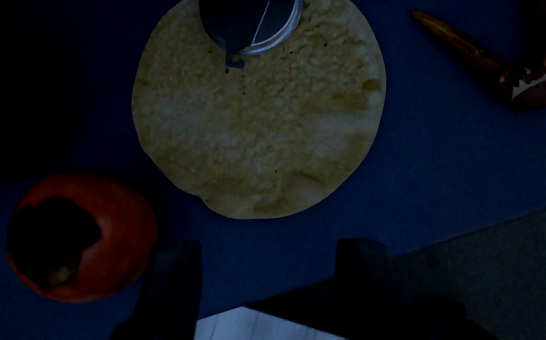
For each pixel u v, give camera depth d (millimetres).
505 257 1018
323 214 342
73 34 385
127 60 376
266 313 475
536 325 995
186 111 363
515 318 1002
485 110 335
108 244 285
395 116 343
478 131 334
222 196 348
